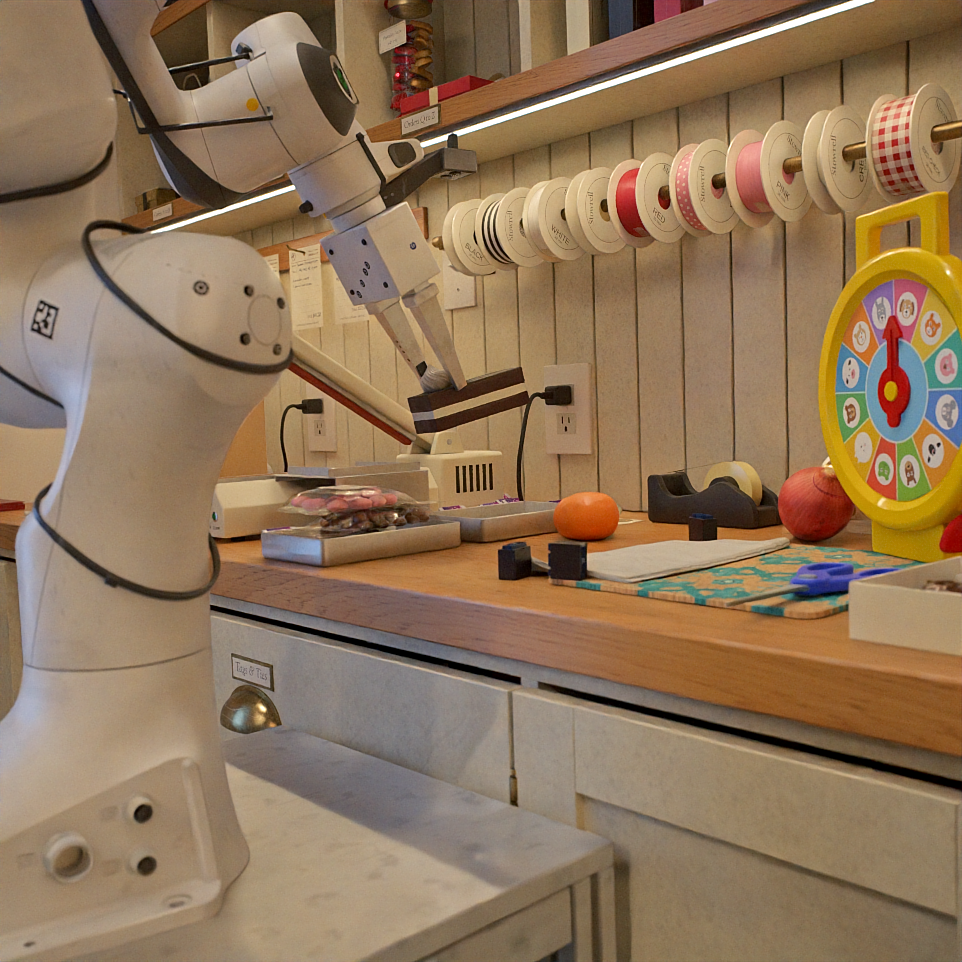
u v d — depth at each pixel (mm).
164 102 875
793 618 682
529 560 888
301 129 922
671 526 1206
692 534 1061
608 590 800
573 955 665
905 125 961
